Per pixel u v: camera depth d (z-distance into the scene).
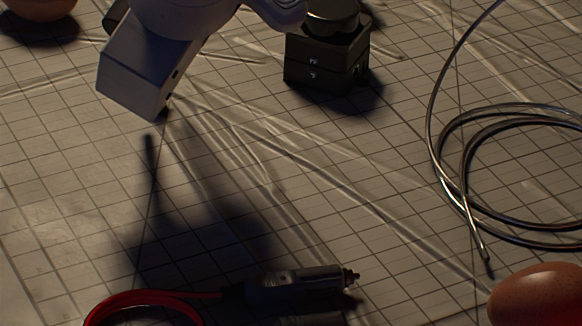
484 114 1.153
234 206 1.050
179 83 1.174
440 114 1.151
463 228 1.038
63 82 1.170
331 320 0.921
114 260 0.998
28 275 0.982
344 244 1.020
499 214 1.046
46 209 1.040
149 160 1.090
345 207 1.053
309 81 1.168
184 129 1.124
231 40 1.228
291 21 0.948
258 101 1.157
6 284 0.974
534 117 1.144
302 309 0.965
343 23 1.138
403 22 1.261
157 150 1.101
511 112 1.157
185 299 0.969
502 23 1.266
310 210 1.049
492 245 1.024
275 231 1.029
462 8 1.284
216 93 1.164
